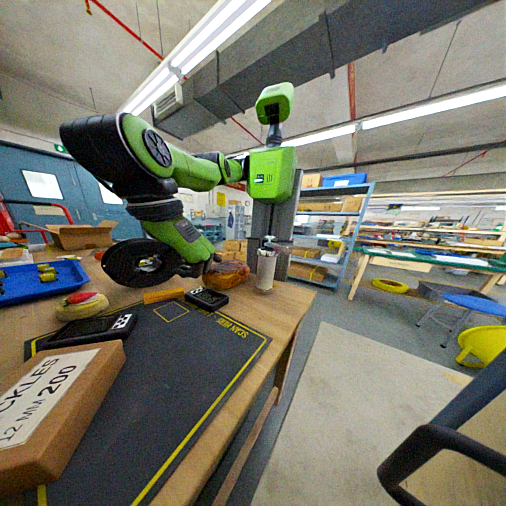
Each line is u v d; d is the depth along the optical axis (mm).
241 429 606
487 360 806
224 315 348
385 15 888
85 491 120
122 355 221
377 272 2747
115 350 203
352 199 1552
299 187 715
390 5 835
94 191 2958
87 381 161
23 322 301
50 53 1705
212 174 297
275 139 561
